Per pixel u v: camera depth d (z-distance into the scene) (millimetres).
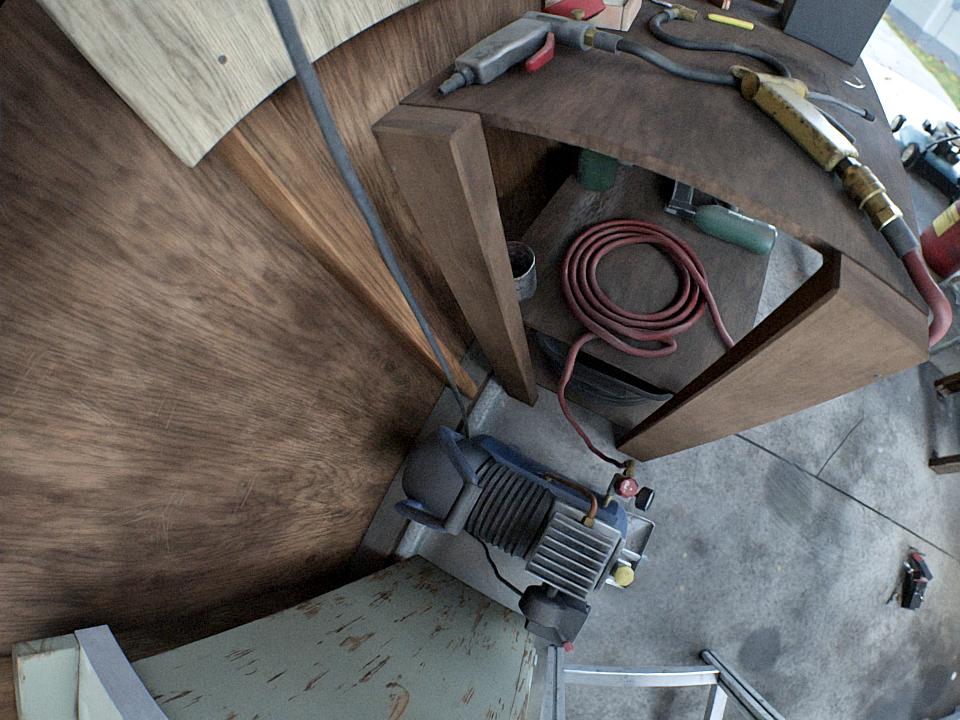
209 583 332
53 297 97
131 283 159
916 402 914
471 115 195
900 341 143
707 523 855
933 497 812
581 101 196
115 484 184
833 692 667
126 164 113
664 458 909
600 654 770
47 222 75
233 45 96
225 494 338
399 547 807
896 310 145
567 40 203
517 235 841
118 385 173
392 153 222
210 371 271
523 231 861
